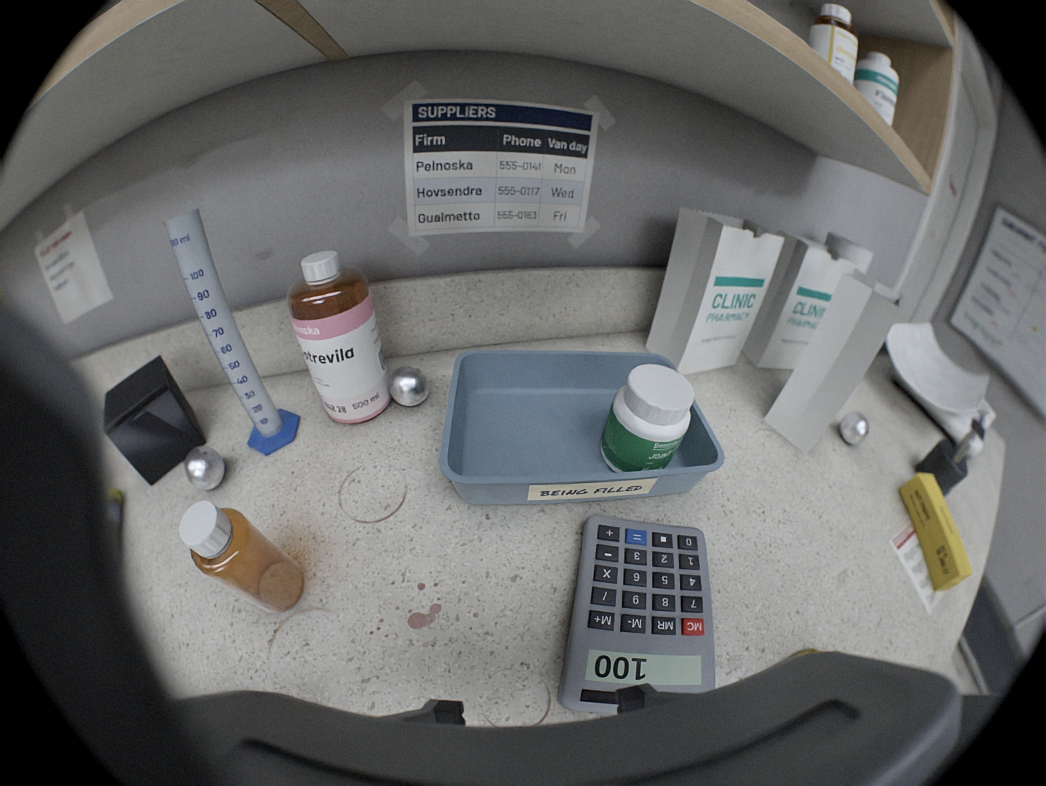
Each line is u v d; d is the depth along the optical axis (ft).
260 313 1.033
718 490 0.921
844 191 1.382
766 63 0.432
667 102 0.969
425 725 0.218
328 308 0.775
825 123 0.649
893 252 1.909
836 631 0.528
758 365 1.458
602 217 1.262
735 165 1.196
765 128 1.077
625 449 0.879
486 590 0.692
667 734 0.169
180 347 0.965
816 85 0.418
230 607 0.535
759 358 1.441
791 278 1.185
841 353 0.848
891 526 0.742
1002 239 1.563
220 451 0.891
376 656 0.542
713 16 0.317
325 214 0.967
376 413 1.066
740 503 0.882
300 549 0.703
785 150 1.164
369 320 0.913
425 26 0.501
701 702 0.208
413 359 1.345
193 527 0.391
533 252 1.296
